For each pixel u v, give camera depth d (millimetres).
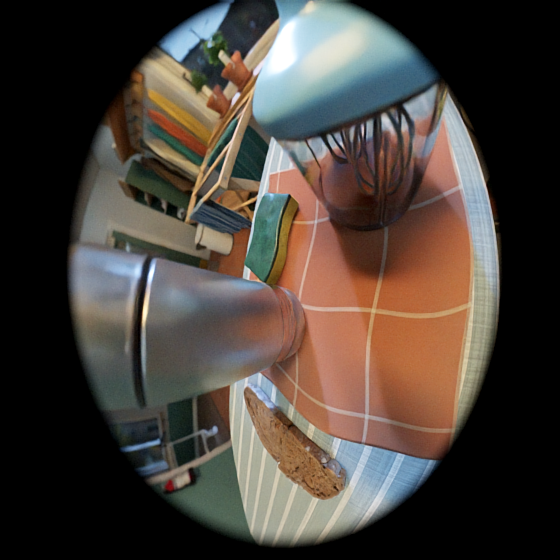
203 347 60
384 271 110
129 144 787
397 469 59
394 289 102
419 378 73
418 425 62
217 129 665
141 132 713
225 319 75
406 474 52
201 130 796
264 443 146
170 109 596
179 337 51
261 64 404
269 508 122
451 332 63
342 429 103
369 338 109
